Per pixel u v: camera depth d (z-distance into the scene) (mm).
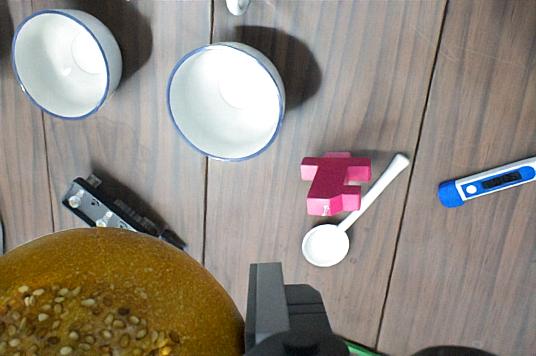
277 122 389
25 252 104
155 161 497
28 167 551
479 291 439
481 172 403
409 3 376
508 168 386
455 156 405
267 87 421
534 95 372
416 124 406
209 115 439
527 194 398
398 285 461
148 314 94
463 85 384
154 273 101
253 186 472
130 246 105
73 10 424
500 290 433
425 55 385
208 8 425
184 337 93
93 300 93
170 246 111
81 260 100
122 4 449
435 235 434
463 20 369
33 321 90
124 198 525
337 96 418
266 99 425
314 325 84
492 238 419
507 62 370
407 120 407
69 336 88
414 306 464
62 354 86
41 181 553
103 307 93
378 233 449
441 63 384
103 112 495
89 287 95
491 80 377
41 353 86
